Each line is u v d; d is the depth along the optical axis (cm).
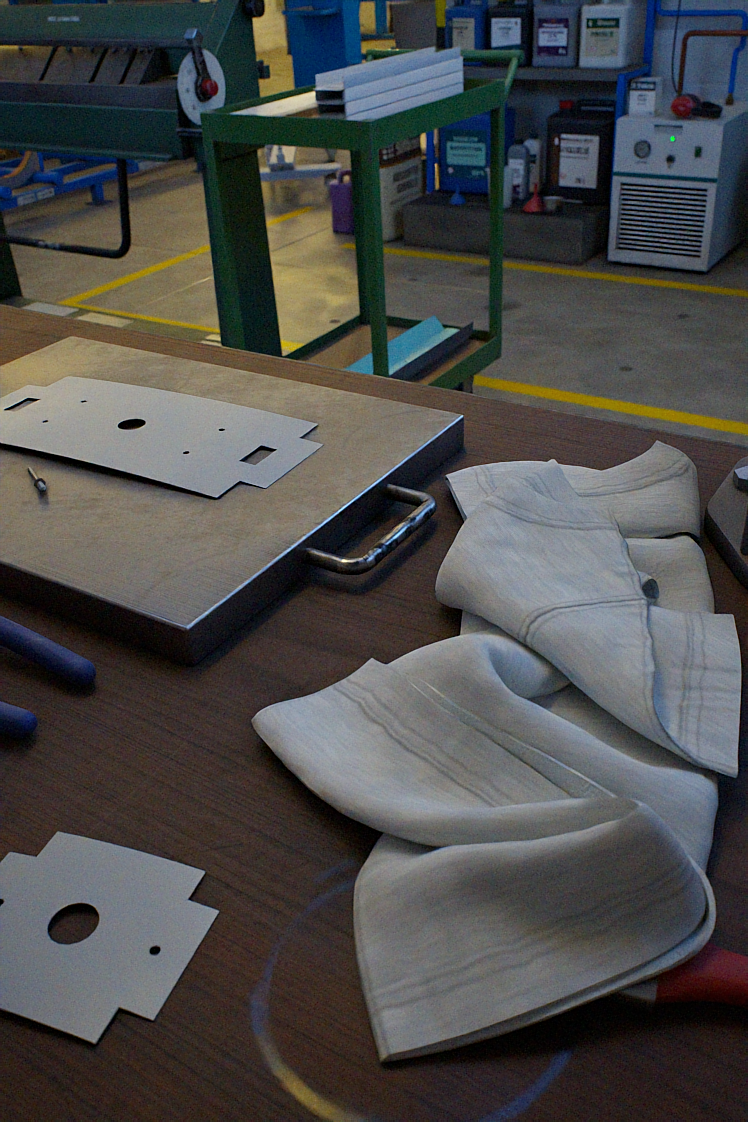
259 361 92.3
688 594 55.0
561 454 73.5
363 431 72.6
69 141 283.9
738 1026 35.5
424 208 445.1
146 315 393.1
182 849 43.7
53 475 69.1
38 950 39.2
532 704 43.9
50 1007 37.1
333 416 75.0
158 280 431.9
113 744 49.5
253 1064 35.2
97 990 37.7
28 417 76.8
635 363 327.2
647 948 36.0
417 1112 33.5
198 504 64.5
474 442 75.9
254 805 45.6
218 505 64.3
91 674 52.9
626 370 322.4
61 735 50.3
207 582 56.8
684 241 397.7
